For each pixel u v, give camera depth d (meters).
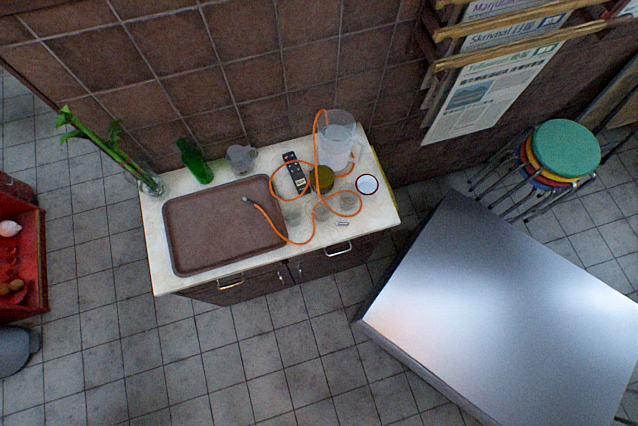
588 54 1.289
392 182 1.951
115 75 0.758
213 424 1.657
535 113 1.653
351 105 1.134
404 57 0.992
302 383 1.718
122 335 1.791
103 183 2.081
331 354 1.764
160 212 1.118
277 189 1.147
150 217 1.112
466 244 1.375
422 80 1.127
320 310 1.837
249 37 0.772
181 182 1.154
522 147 1.615
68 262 1.919
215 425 1.656
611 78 1.545
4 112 2.249
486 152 1.958
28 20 0.603
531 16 0.804
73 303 1.844
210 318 1.821
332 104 1.097
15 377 1.723
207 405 1.684
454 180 2.097
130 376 1.726
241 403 1.688
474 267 1.344
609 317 1.282
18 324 1.807
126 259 1.926
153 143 1.010
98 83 0.764
